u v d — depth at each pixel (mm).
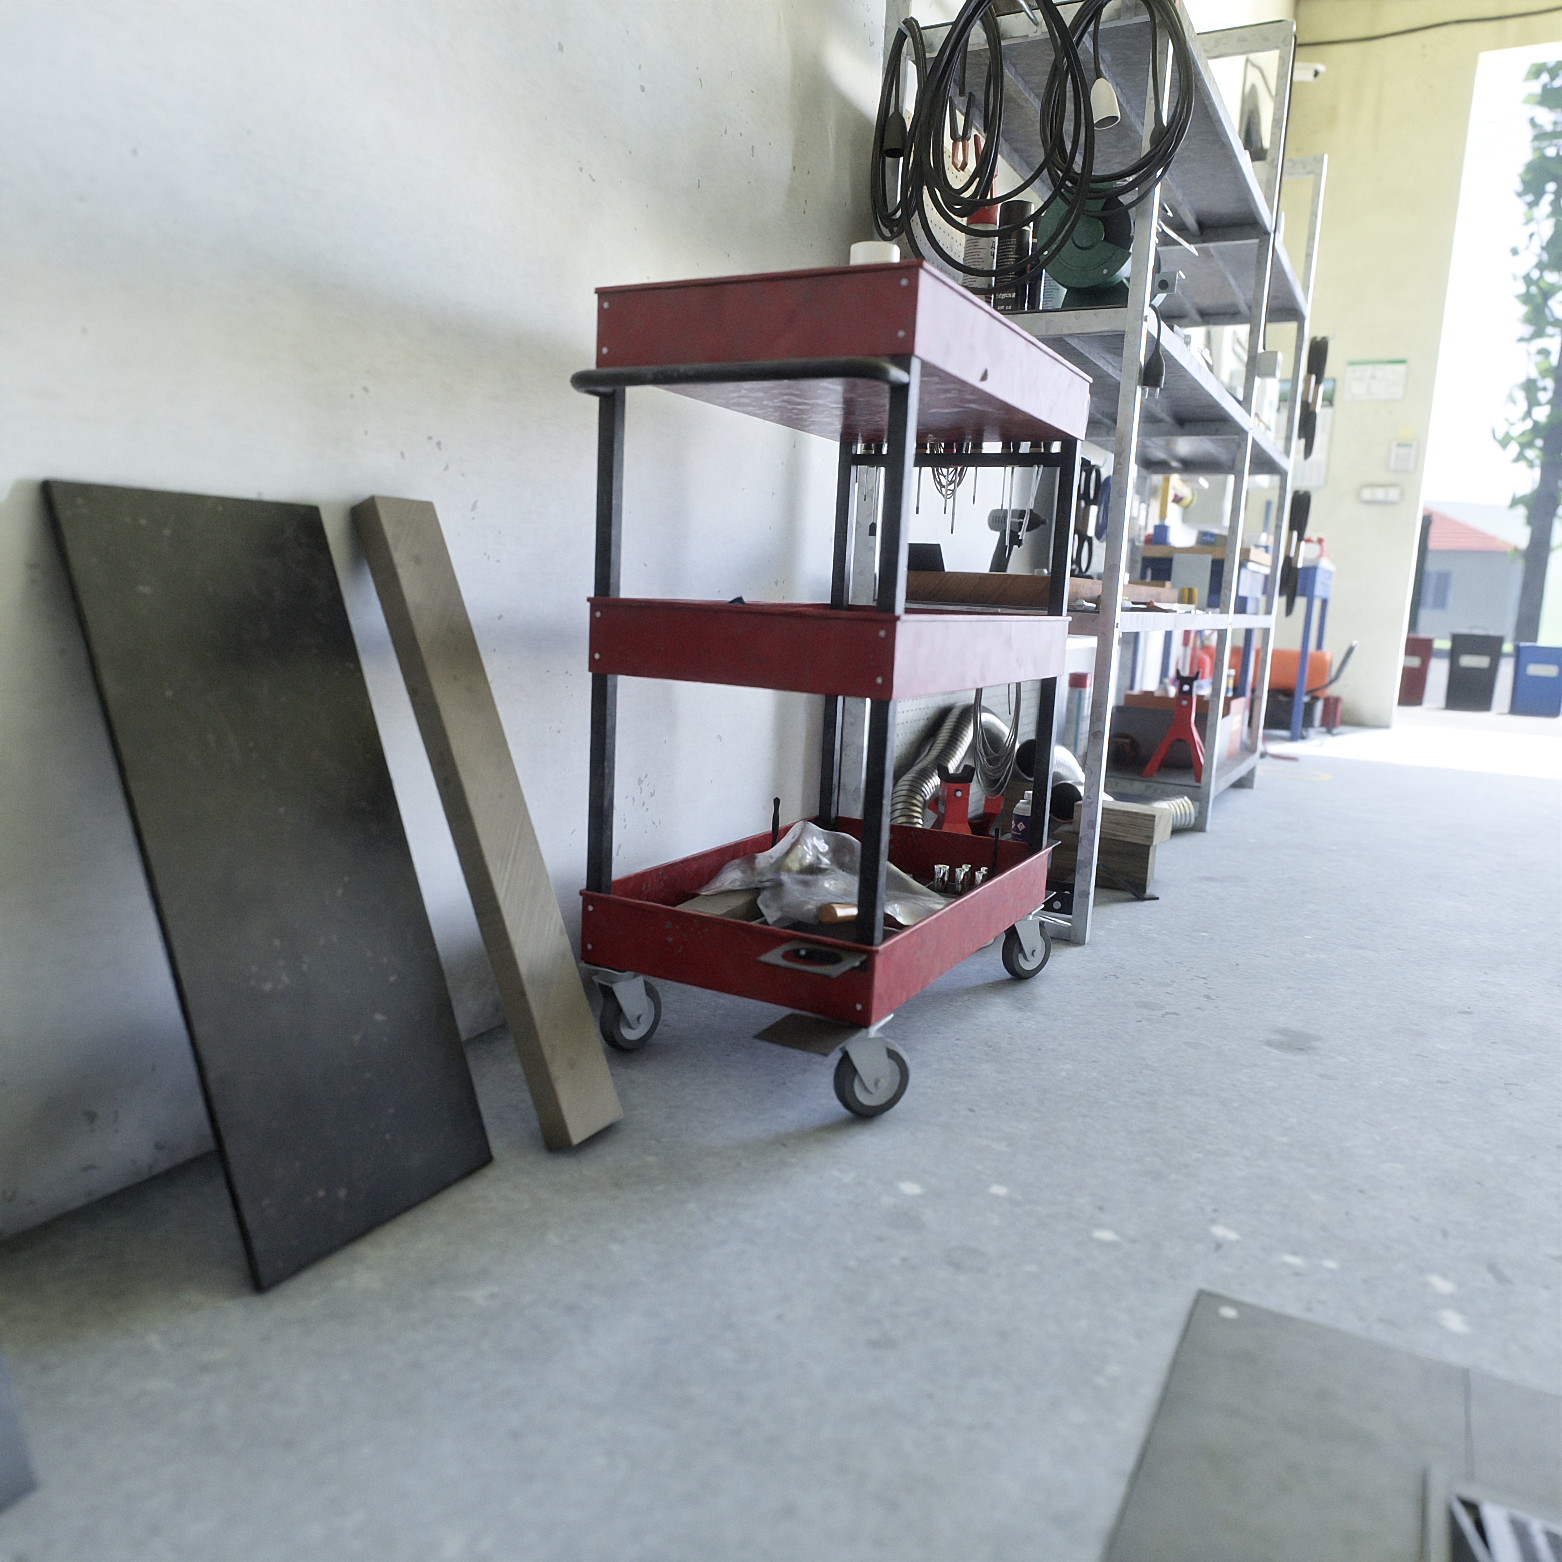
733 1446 906
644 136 1778
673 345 1430
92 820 1157
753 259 2084
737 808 2263
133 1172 1240
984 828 2887
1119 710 4196
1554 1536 852
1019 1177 1350
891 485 1326
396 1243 1156
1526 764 5598
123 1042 1213
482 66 1482
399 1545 798
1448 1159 1449
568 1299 1080
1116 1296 1127
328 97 1293
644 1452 895
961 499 3104
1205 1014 1924
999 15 2163
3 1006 1103
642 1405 946
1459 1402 993
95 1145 1200
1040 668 1854
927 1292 1119
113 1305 1038
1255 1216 1289
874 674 1358
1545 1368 1051
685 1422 929
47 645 1100
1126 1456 916
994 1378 1000
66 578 1073
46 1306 1032
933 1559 809
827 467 2422
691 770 2103
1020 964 2034
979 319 1451
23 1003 1119
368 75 1335
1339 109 6768
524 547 1653
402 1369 974
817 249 2279
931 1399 970
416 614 1367
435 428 1484
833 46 2241
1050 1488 879
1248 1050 1776
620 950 1572
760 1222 1227
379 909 1269
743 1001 1877
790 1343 1033
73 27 1056
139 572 1125
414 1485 851
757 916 1797
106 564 1099
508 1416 926
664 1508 842
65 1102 1167
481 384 1545
